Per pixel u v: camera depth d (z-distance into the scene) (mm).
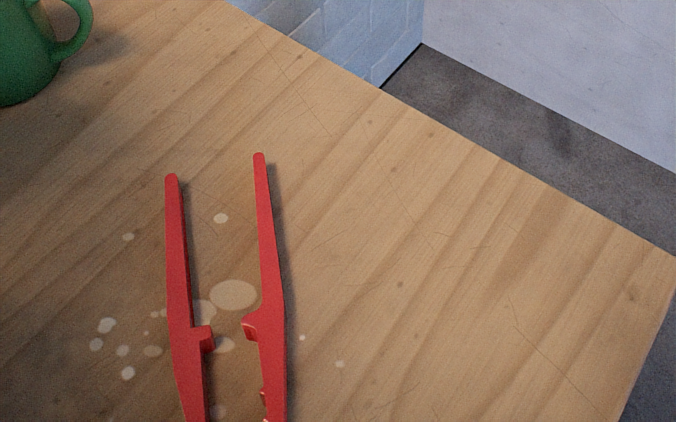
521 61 1578
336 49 1404
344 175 479
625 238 442
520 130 1568
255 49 562
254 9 1122
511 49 1576
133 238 450
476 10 1574
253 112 518
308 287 424
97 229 455
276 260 414
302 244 444
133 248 445
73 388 388
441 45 1720
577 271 428
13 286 429
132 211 463
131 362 397
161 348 401
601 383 383
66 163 490
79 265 438
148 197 470
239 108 521
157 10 595
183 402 364
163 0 604
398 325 407
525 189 468
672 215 1415
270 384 366
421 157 487
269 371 371
